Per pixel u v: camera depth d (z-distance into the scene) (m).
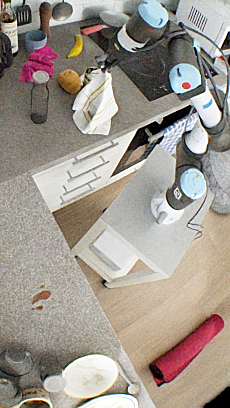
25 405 0.425
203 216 0.794
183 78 0.384
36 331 0.562
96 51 1.057
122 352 0.514
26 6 0.970
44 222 0.709
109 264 1.259
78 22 1.172
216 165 1.506
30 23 1.087
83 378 0.475
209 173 1.530
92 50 1.059
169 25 0.429
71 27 1.146
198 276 1.378
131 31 0.484
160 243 0.760
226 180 1.438
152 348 1.161
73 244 1.551
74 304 0.597
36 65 0.968
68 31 1.128
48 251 0.670
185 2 1.056
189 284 1.360
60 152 0.815
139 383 0.446
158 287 1.378
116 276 1.244
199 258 1.443
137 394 0.422
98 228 0.881
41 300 0.605
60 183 1.150
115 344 0.529
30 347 0.538
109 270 1.262
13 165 0.794
